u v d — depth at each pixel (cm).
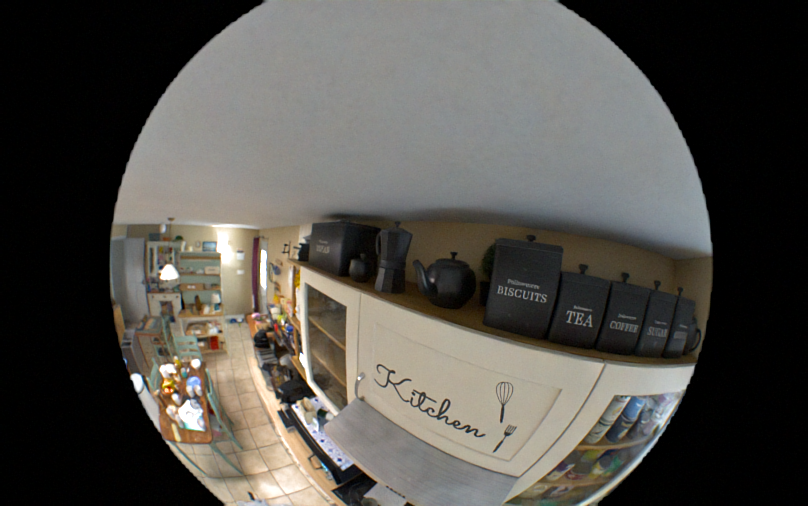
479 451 28.7
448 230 70.7
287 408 82.3
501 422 27.3
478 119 12.7
